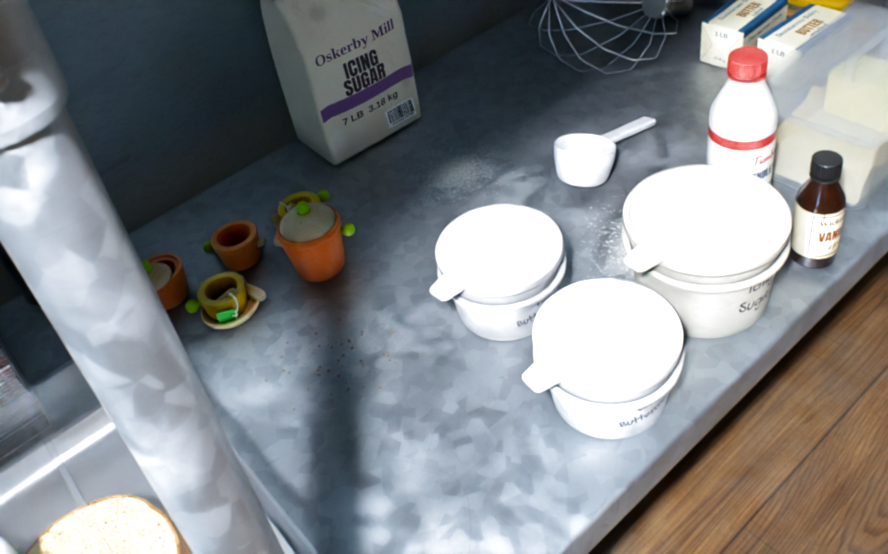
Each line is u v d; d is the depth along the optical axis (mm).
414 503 728
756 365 791
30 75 270
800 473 1010
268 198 1115
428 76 1296
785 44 1084
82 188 301
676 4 1267
